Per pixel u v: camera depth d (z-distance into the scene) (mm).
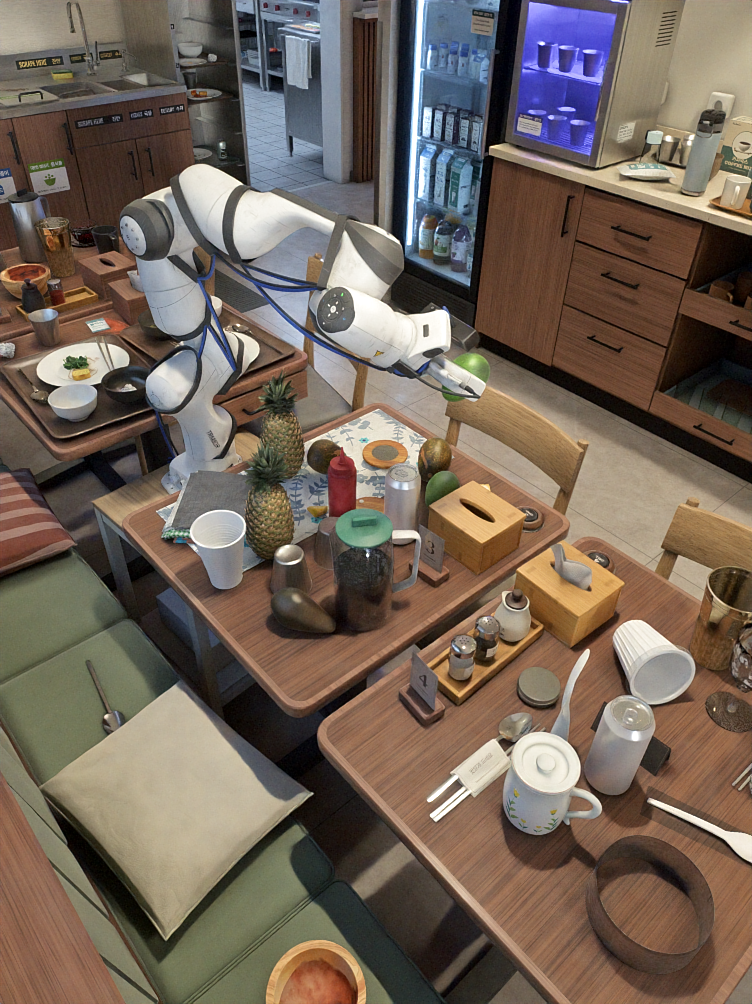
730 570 1203
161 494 1802
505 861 991
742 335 2555
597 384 3103
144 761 1284
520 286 3197
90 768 1289
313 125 5555
